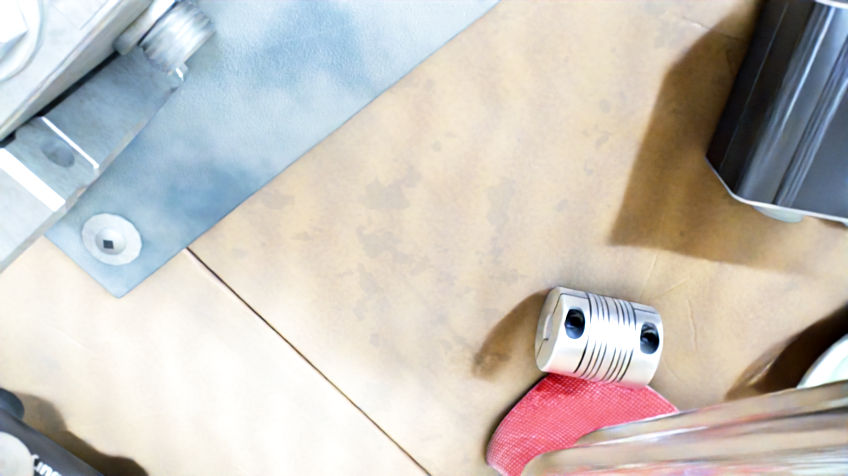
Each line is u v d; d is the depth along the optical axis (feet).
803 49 0.743
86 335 1.069
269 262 1.008
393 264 1.005
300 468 1.178
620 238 0.980
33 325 1.063
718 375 1.078
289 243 0.994
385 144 0.927
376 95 0.886
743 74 0.848
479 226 0.976
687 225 0.969
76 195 0.594
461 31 0.852
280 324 1.054
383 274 1.013
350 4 0.838
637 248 0.986
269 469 1.180
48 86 0.509
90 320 1.057
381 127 0.917
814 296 1.014
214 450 1.164
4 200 0.567
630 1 0.843
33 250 1.007
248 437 1.151
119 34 0.624
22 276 1.027
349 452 1.160
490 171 0.941
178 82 0.820
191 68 0.875
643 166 0.933
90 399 1.123
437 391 1.102
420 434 1.140
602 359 0.942
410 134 0.921
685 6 0.844
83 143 0.632
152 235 0.978
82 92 0.672
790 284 1.006
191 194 0.950
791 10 0.768
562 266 1.001
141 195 0.952
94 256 0.990
